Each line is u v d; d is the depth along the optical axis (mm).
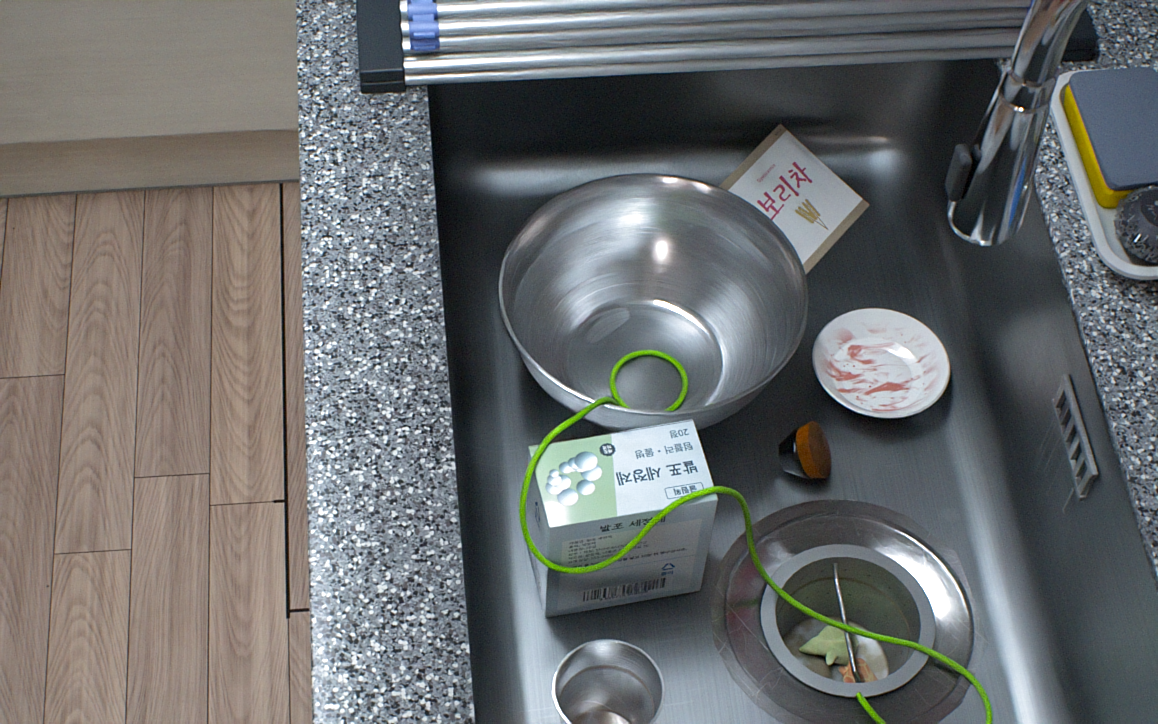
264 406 2280
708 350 1529
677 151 1630
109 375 2302
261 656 2093
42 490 2210
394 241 1321
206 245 2417
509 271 1461
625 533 1311
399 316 1285
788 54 1405
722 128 1619
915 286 1568
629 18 1383
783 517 1444
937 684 1373
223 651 2096
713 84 1576
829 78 1581
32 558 2159
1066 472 1335
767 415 1496
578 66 1403
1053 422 1357
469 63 1388
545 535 1311
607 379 1513
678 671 1370
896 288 1568
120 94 2244
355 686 1130
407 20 1429
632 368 1519
